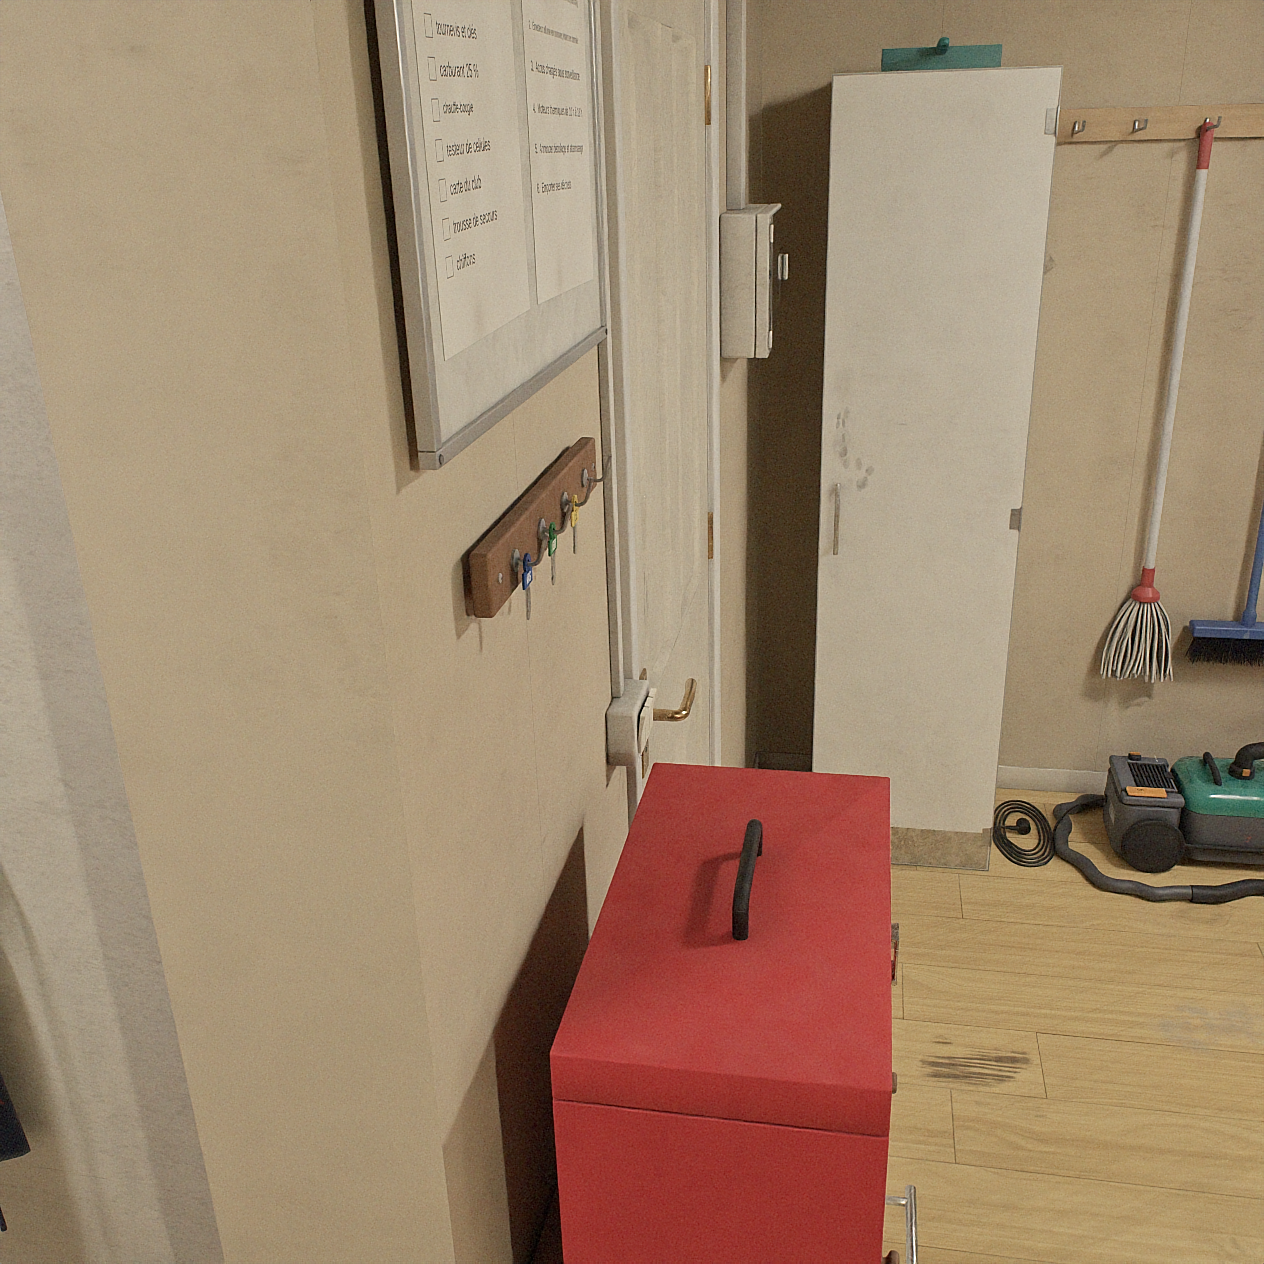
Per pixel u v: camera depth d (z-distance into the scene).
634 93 1.489
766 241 2.266
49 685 1.138
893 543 2.848
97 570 0.786
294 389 0.715
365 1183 0.951
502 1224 1.098
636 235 1.546
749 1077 0.895
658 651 1.885
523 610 1.079
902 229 2.590
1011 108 2.468
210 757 0.825
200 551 0.767
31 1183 1.408
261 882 0.858
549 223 1.030
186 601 0.783
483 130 0.850
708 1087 0.905
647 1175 0.949
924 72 2.472
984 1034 2.573
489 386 0.890
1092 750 3.423
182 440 0.741
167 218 0.690
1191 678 3.294
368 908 0.849
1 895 1.248
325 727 0.799
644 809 1.245
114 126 0.676
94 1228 1.417
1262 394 2.997
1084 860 3.101
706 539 2.306
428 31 0.740
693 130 1.956
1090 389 3.065
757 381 3.159
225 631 0.786
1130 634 3.205
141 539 0.772
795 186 3.013
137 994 1.265
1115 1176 2.220
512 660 1.052
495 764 1.015
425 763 0.850
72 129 0.681
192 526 0.762
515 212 0.933
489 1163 1.049
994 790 3.036
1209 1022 2.586
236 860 0.855
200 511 0.757
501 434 0.992
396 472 0.775
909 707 2.995
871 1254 0.937
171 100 0.665
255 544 0.758
